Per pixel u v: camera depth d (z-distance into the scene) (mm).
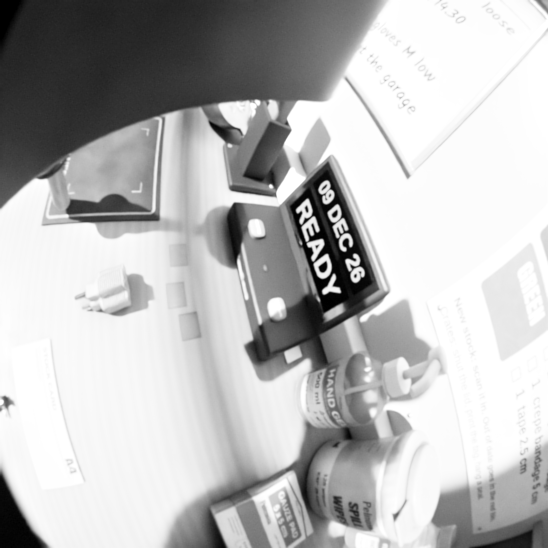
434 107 207
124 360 147
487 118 159
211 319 237
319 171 307
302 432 246
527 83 101
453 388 200
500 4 87
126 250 189
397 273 273
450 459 187
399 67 235
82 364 108
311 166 393
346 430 289
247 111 404
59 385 76
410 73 224
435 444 211
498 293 163
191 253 252
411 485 122
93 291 129
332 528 190
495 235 168
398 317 272
